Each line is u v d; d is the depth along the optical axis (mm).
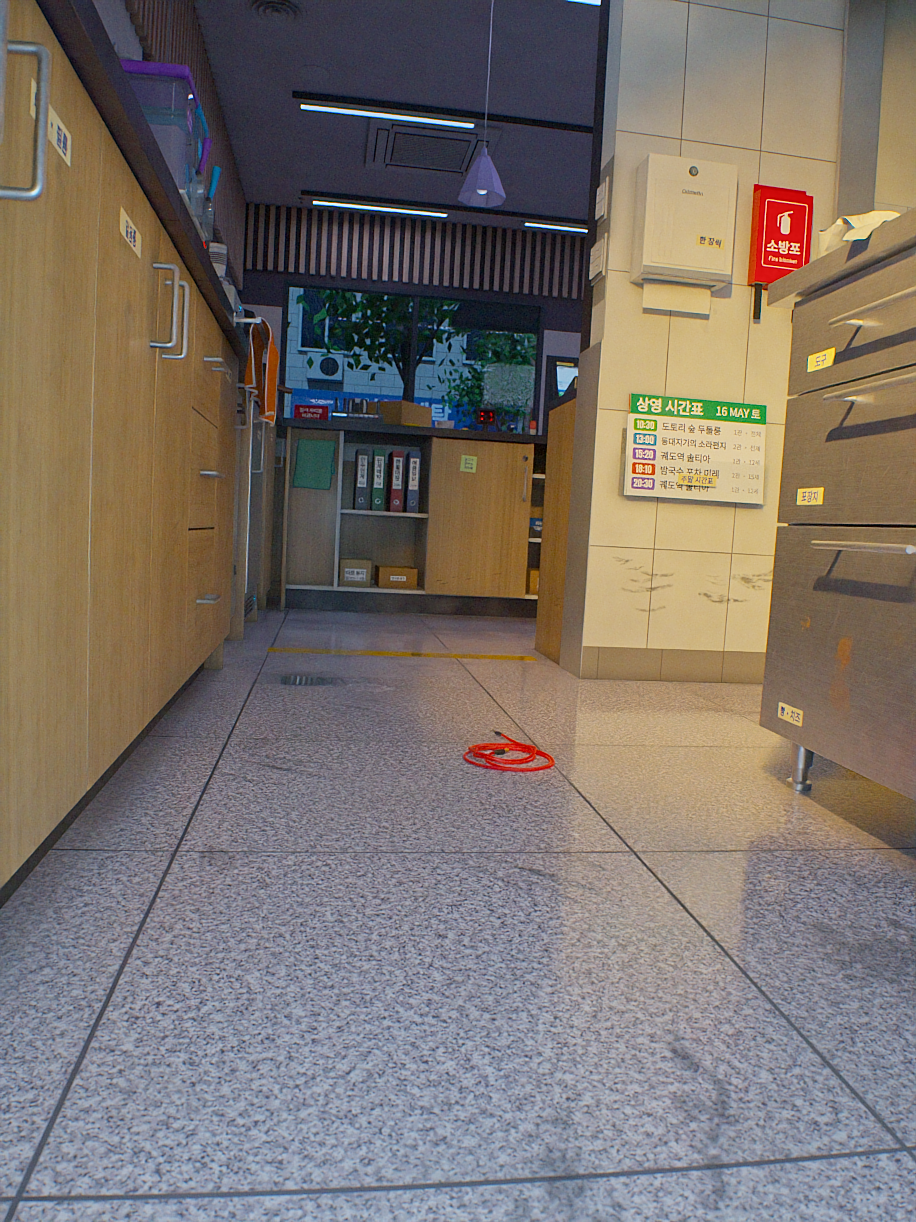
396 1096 664
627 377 2602
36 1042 700
